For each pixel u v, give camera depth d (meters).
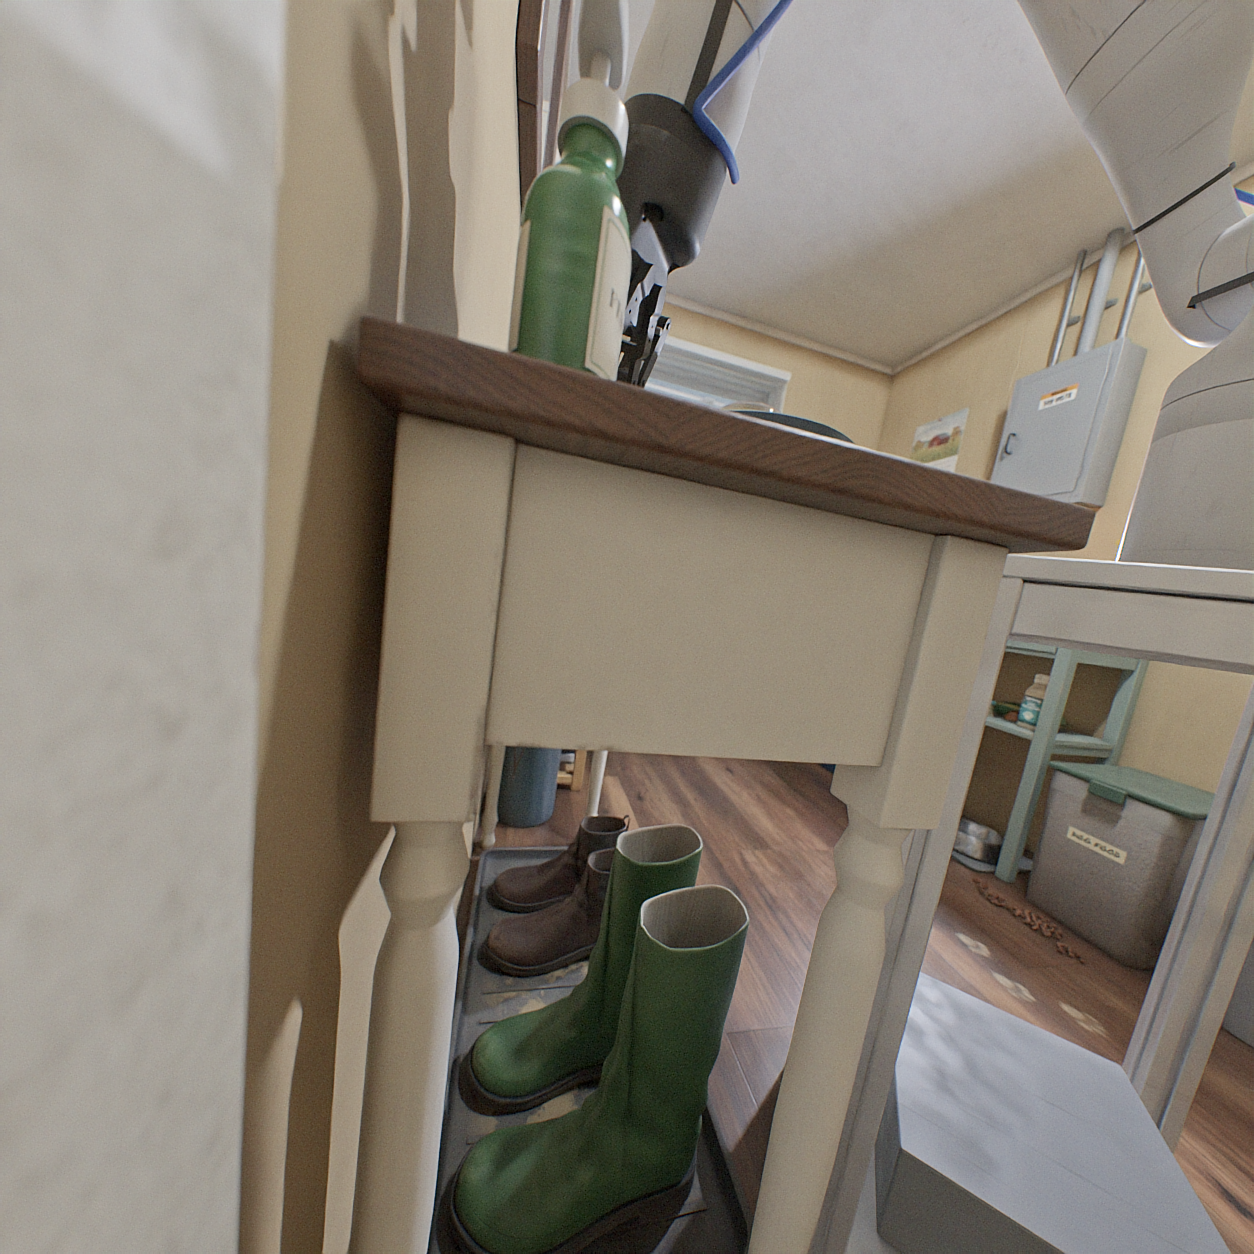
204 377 0.069
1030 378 1.620
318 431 0.134
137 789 0.066
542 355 0.170
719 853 1.247
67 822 0.057
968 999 0.569
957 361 2.057
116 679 0.061
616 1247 0.471
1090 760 1.419
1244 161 1.224
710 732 0.221
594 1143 0.472
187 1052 0.084
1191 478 0.355
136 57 0.054
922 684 0.237
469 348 0.144
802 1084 0.285
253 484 0.083
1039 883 1.217
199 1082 0.089
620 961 0.598
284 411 0.116
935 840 0.319
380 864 0.263
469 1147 0.534
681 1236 0.486
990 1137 0.414
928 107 1.209
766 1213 0.305
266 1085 0.150
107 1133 0.069
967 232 1.562
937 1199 0.381
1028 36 1.039
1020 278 1.722
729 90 0.241
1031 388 1.609
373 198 0.153
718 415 0.166
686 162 0.248
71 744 0.056
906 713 0.238
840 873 0.275
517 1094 0.576
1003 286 1.773
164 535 0.066
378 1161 0.212
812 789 1.811
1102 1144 0.422
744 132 1.343
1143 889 1.018
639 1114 0.469
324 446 0.139
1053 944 1.072
